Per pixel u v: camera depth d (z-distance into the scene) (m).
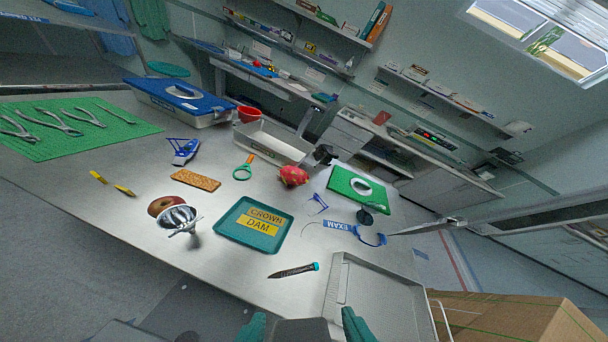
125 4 1.122
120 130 0.414
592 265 1.963
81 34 1.045
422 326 0.317
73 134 0.353
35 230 0.678
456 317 0.694
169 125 0.506
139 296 0.661
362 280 0.358
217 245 0.303
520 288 1.720
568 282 2.270
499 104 1.554
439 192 1.902
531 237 1.977
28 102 0.366
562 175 1.379
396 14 1.359
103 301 0.611
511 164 1.661
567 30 1.125
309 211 0.460
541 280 2.020
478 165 2.058
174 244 0.277
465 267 1.640
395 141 1.611
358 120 1.684
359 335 0.101
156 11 1.242
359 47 1.611
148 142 0.423
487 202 1.773
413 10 1.309
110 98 0.493
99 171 0.319
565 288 2.101
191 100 0.531
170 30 1.402
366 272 0.377
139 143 0.409
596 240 1.760
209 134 0.550
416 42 1.444
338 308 0.299
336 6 1.448
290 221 0.399
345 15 1.472
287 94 1.530
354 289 0.336
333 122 1.713
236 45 2.003
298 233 0.391
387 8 1.187
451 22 1.286
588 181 1.223
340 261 0.340
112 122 0.423
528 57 1.274
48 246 0.660
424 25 1.350
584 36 1.109
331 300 0.285
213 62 1.547
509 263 2.038
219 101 0.605
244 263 0.298
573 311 0.633
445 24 1.305
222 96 2.189
